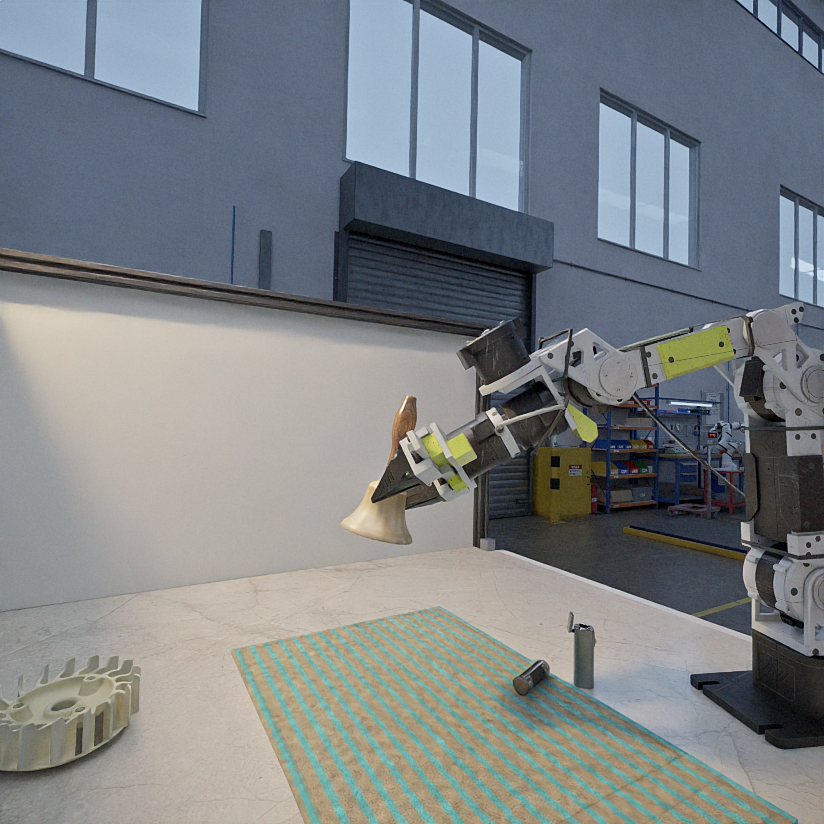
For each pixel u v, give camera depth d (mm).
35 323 820
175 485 925
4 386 798
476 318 6057
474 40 6208
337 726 505
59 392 836
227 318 977
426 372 1218
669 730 518
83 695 511
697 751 486
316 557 1065
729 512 6973
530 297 6528
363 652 669
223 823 386
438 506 1231
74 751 453
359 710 534
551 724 517
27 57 3934
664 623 803
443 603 869
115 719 494
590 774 444
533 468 6376
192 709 536
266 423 1014
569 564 4130
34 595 815
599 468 6798
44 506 823
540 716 531
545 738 494
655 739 497
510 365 502
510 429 519
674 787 431
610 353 507
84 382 854
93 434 860
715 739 505
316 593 906
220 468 967
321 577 1000
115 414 877
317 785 423
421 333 1212
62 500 836
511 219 5860
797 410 544
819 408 548
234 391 982
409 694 568
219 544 964
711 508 6435
